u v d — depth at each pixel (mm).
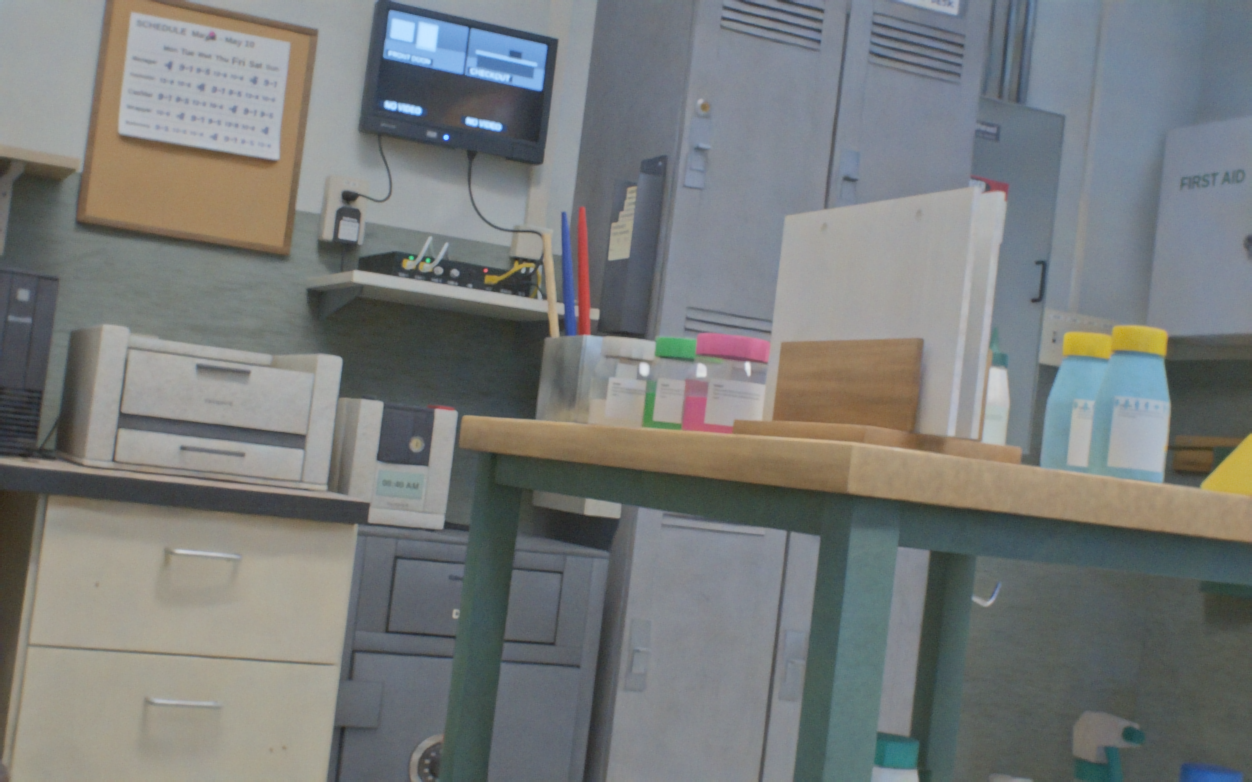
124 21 3114
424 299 3182
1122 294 4034
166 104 3144
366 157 3306
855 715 1075
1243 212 3734
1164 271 3928
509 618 2930
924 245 1133
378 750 2831
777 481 1129
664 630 3056
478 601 1628
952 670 1843
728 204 3104
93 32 3103
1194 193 3874
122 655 2477
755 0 3122
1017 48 3912
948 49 3287
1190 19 4112
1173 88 4092
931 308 1117
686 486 1285
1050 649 3955
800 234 1277
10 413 2886
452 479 3378
